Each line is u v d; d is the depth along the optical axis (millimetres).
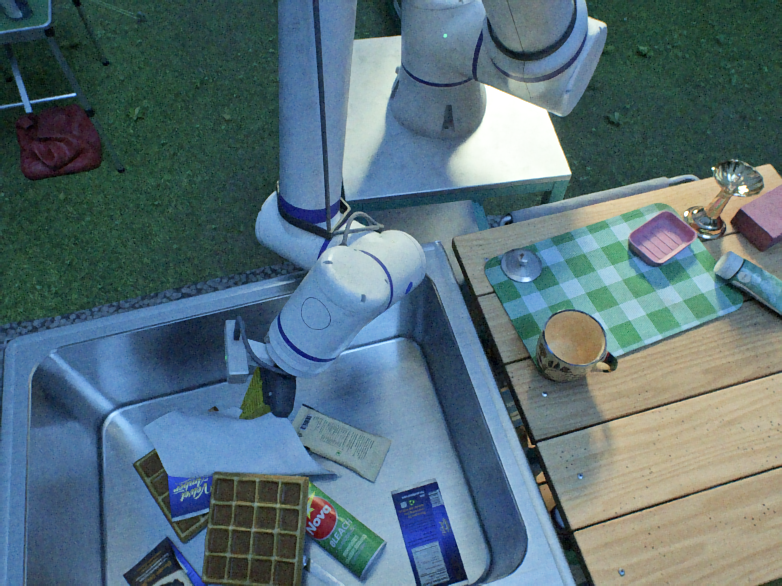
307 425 1089
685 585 782
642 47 2626
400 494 1041
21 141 2192
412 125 1234
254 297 990
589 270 1023
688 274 1021
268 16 2735
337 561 996
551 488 856
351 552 944
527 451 1303
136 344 988
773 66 2595
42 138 2177
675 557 799
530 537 807
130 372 1046
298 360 808
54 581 839
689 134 2387
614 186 2248
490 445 884
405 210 1772
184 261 2060
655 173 2283
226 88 2479
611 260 1033
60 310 1959
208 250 2084
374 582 980
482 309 987
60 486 919
